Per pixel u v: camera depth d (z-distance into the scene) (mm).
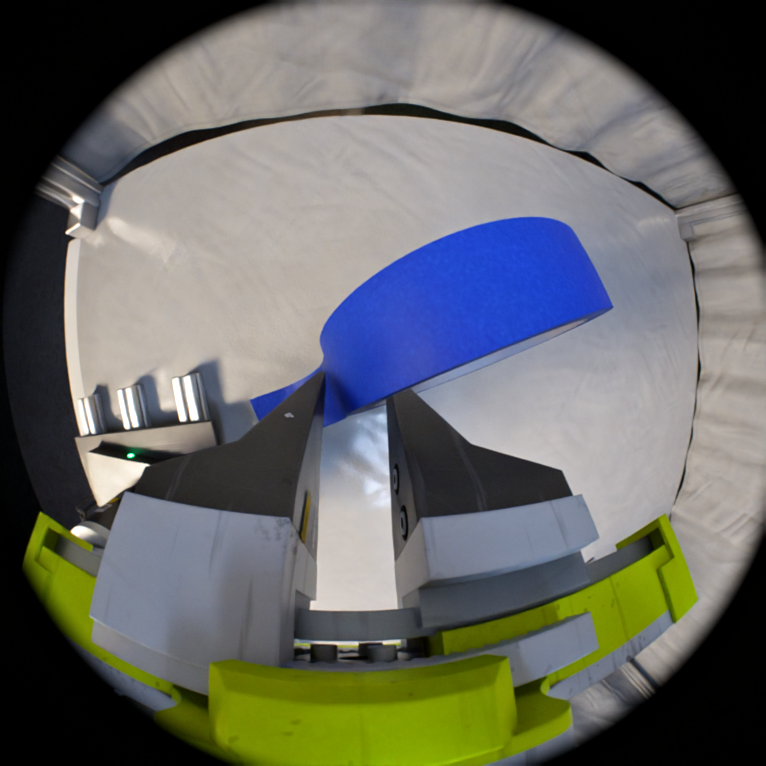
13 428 804
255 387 208
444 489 51
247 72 103
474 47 98
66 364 814
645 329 268
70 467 879
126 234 163
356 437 227
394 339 54
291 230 194
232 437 211
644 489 319
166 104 105
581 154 522
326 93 152
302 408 73
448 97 168
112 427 188
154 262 175
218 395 204
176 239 176
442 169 202
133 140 123
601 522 305
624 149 177
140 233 167
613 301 252
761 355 164
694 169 141
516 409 247
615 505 306
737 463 218
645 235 251
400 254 210
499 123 463
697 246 255
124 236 163
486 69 121
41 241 622
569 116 156
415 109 432
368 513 239
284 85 129
